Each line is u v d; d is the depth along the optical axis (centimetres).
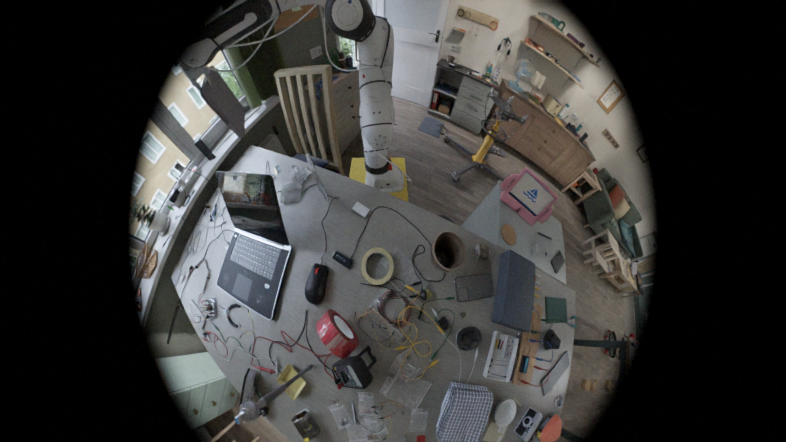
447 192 155.8
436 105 208.6
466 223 114.2
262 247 48.0
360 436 30.6
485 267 52.1
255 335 38.3
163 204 38.0
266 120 86.4
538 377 36.4
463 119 187.2
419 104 220.1
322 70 52.0
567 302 47.1
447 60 152.3
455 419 28.8
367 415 33.6
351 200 58.7
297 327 41.5
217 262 45.2
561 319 44.1
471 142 192.3
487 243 55.6
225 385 57.4
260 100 69.1
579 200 165.5
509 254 48.2
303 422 27.9
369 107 41.3
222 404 51.6
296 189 57.4
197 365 45.6
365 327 43.6
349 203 58.2
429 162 169.5
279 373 35.2
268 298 42.0
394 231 55.1
